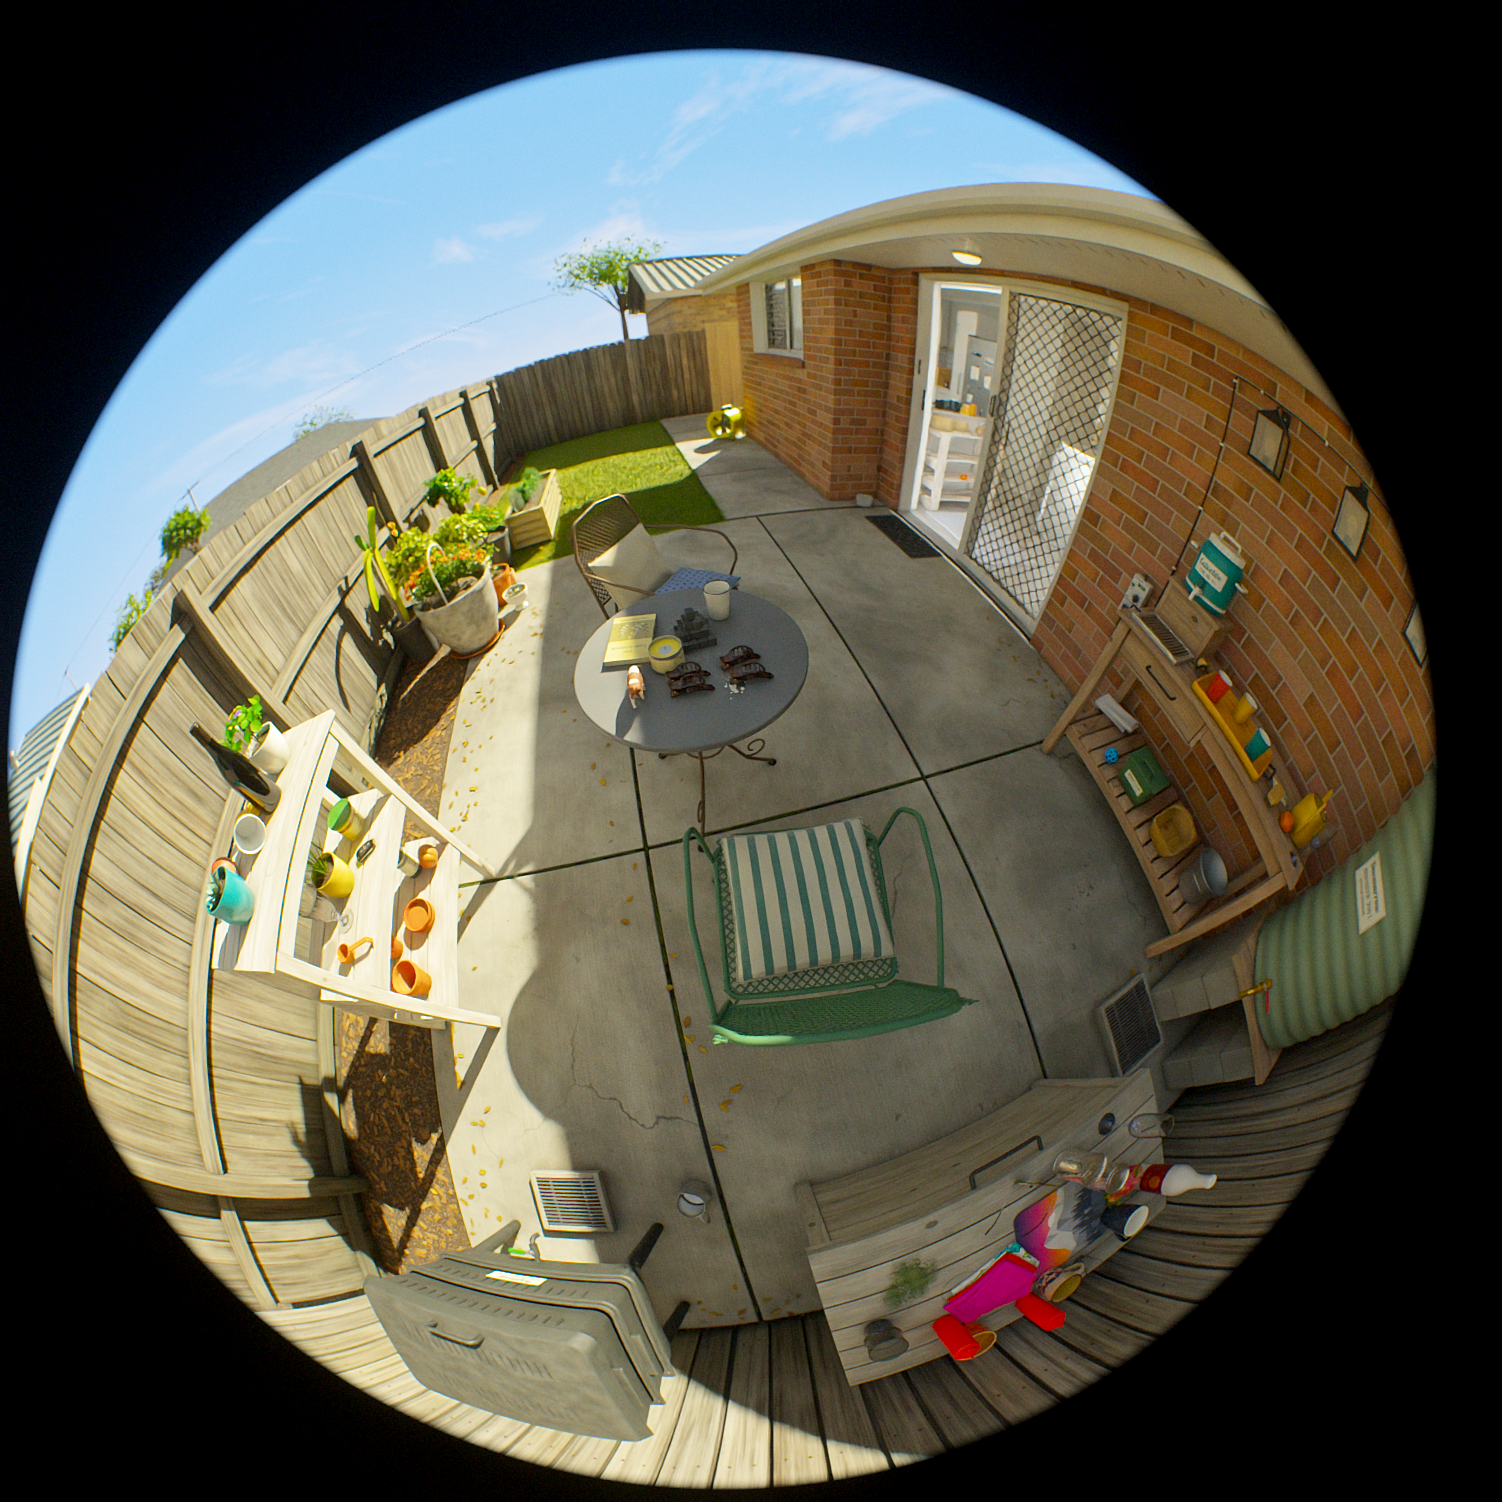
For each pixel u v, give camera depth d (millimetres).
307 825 686
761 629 1221
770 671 1121
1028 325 1069
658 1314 626
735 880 1033
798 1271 729
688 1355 440
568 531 3321
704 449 4428
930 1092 1053
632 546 1655
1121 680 1533
